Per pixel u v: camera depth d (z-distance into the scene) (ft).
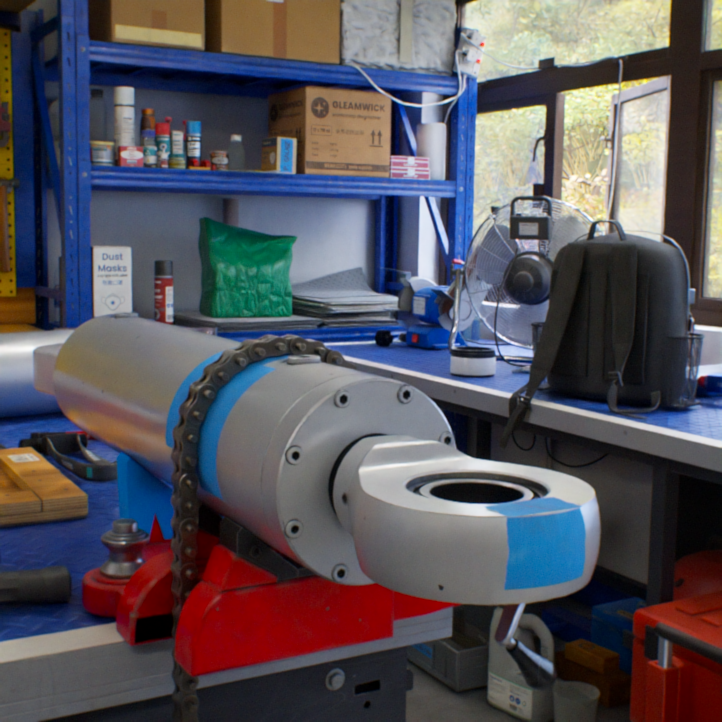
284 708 3.421
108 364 3.765
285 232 14.542
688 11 10.868
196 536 3.075
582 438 8.159
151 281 13.698
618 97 11.729
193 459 2.902
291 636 2.940
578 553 2.092
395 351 11.837
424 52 12.990
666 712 6.790
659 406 8.366
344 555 2.625
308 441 2.541
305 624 2.958
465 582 2.032
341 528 2.612
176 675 3.019
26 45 12.327
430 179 13.394
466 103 13.308
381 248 15.038
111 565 3.301
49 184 12.752
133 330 3.903
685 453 7.040
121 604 3.097
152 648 3.112
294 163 12.313
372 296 14.020
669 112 11.147
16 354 6.395
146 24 11.217
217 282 12.501
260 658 2.901
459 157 13.357
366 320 13.069
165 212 13.690
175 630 3.012
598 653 9.751
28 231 12.562
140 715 3.182
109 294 11.405
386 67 12.811
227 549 2.889
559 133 12.807
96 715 3.114
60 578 3.345
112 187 13.124
